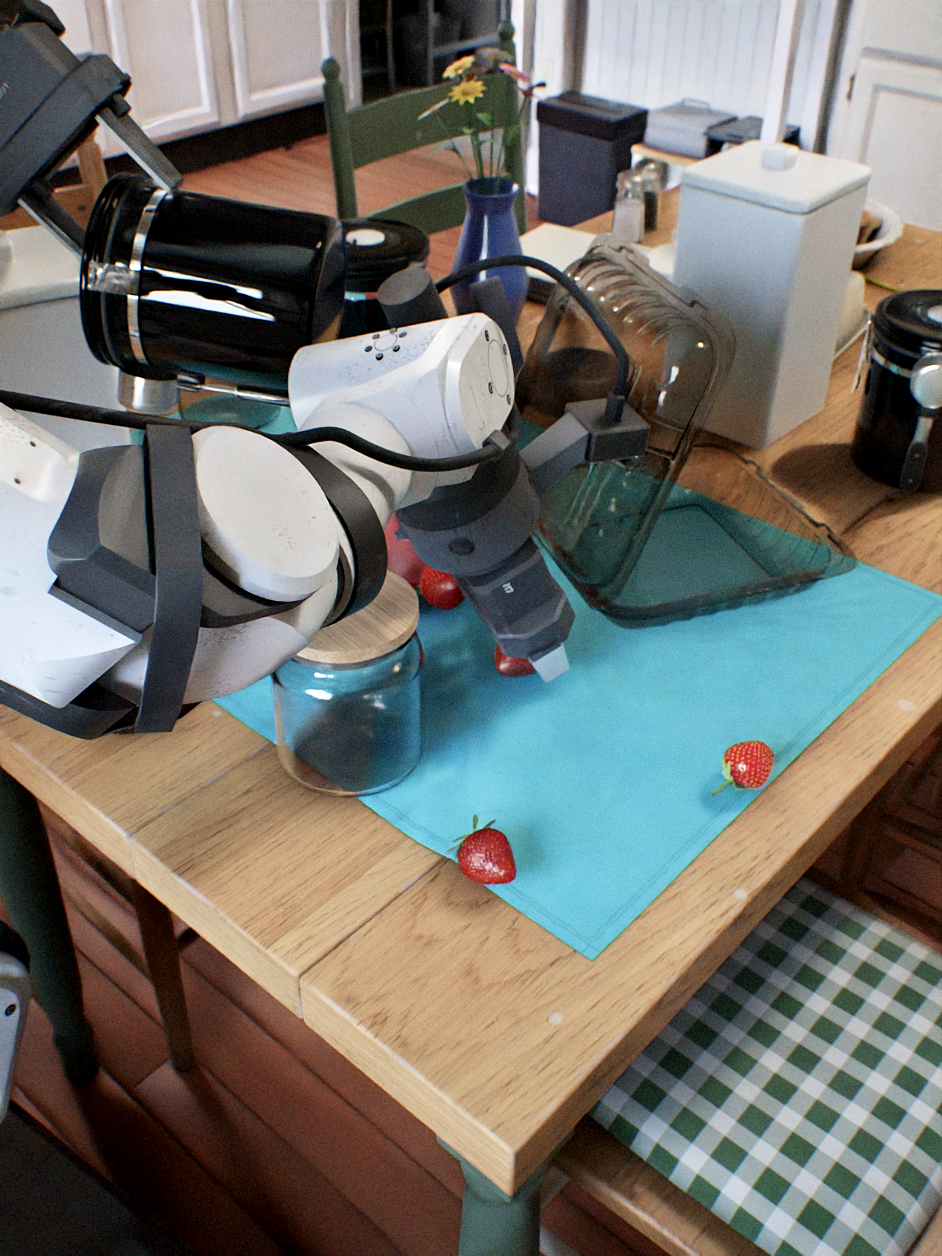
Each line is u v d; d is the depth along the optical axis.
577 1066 0.670
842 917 1.113
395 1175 1.423
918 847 1.832
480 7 5.231
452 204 1.849
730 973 1.062
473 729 0.882
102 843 0.835
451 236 3.809
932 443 1.111
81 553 0.439
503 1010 0.698
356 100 4.653
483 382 0.698
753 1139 0.941
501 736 0.877
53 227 0.808
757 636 0.971
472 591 0.838
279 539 0.492
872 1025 1.020
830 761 0.862
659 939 0.739
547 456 0.811
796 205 1.068
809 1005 1.038
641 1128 0.953
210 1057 1.542
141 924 1.365
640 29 3.642
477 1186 0.836
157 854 0.788
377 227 1.256
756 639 0.968
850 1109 0.959
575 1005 0.701
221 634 0.503
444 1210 1.392
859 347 1.397
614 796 0.831
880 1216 0.897
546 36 3.865
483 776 0.845
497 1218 0.857
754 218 1.101
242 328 0.792
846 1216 0.896
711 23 3.489
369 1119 1.479
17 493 0.438
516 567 0.813
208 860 0.784
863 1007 1.035
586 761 0.857
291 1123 1.473
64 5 3.611
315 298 0.788
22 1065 1.531
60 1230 1.174
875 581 1.033
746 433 1.208
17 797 1.224
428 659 0.944
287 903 0.757
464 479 0.684
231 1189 1.408
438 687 0.918
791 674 0.935
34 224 1.382
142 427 0.554
